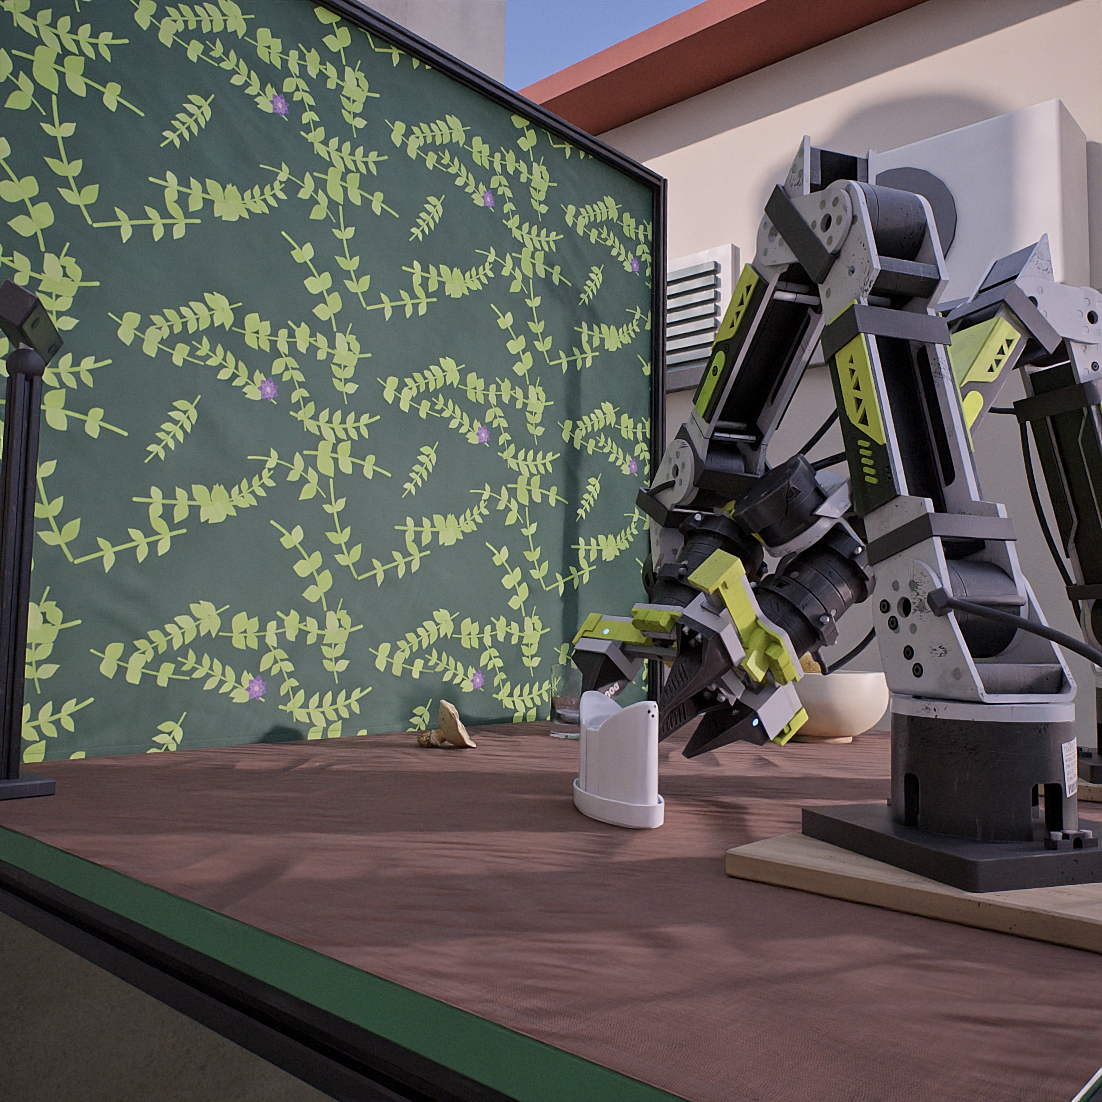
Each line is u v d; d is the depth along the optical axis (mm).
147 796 762
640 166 1652
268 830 644
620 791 679
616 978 381
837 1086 293
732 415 831
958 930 450
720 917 465
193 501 1066
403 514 1276
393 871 541
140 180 1038
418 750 1072
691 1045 321
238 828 648
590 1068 308
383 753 1042
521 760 1005
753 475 813
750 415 835
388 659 1248
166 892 496
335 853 582
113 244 1014
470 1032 344
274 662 1129
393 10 1415
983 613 504
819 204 661
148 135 1047
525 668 1427
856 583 746
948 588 547
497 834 643
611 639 822
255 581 1116
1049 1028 339
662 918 461
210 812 702
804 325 782
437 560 1314
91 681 979
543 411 1479
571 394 1528
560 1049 318
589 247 1575
